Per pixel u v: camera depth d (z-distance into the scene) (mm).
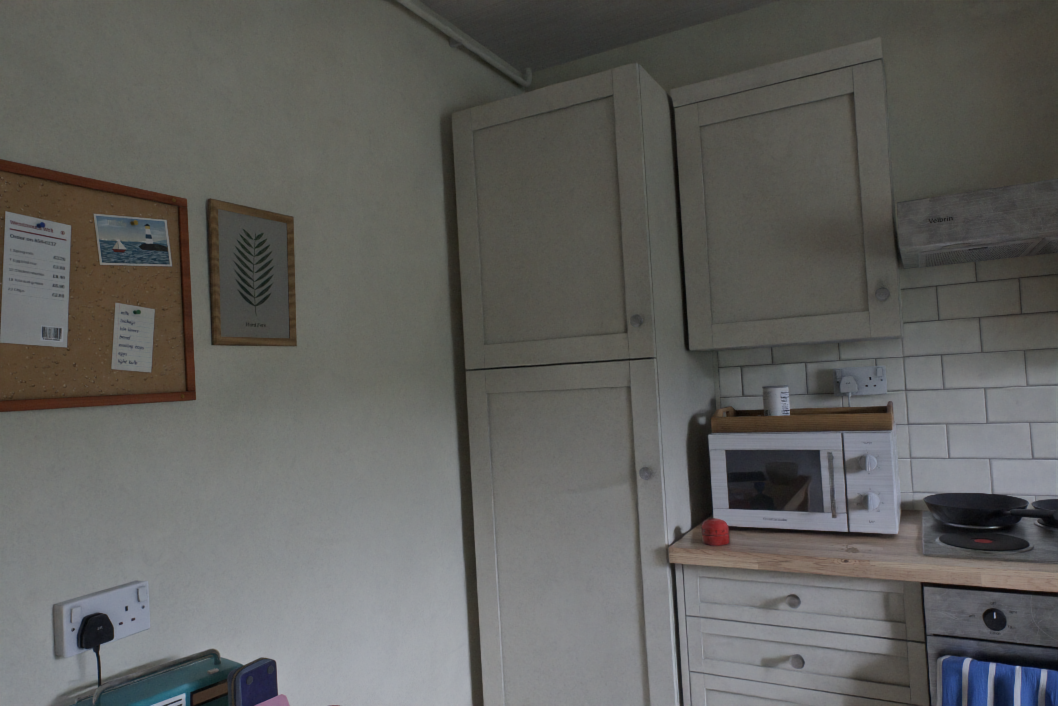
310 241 1722
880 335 1867
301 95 1725
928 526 1884
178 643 1360
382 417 1910
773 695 1761
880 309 1867
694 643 1855
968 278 2055
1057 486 1958
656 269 1939
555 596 2035
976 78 2042
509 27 2373
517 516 2094
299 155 1708
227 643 1453
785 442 1911
